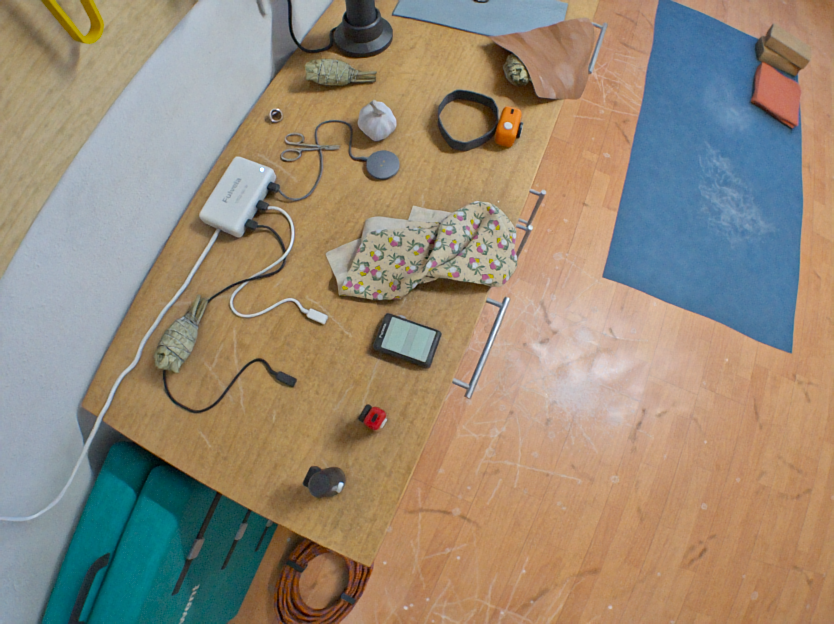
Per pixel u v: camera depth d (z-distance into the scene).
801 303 1.600
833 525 1.340
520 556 1.366
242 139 0.755
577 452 1.460
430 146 0.746
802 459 1.423
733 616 1.269
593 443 1.468
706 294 1.609
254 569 1.295
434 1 0.846
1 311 0.458
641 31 2.005
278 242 0.698
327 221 0.708
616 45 1.970
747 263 1.645
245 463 0.605
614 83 1.899
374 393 0.633
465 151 0.743
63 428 0.623
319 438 0.616
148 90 0.557
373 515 0.586
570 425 1.487
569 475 1.439
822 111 1.898
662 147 1.796
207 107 0.687
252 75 0.759
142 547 0.655
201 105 0.672
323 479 0.512
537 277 1.636
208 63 0.643
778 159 1.793
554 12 0.839
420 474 1.447
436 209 0.712
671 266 1.641
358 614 1.315
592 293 1.618
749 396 1.500
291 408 0.627
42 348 0.540
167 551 0.675
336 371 0.642
